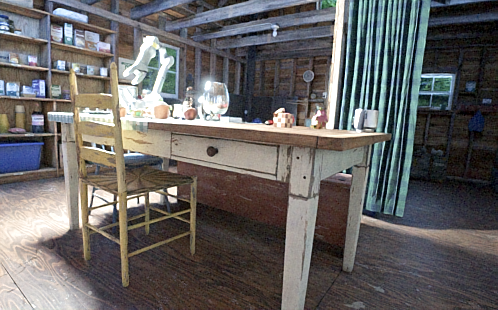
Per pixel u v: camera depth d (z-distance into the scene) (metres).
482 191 3.474
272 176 0.787
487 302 1.168
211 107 1.450
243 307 1.089
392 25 1.931
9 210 1.906
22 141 2.788
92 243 1.529
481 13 2.928
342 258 1.535
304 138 0.653
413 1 1.845
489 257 1.610
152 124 0.995
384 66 1.987
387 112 2.018
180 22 4.029
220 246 1.604
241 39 4.883
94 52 3.197
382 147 2.059
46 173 2.843
